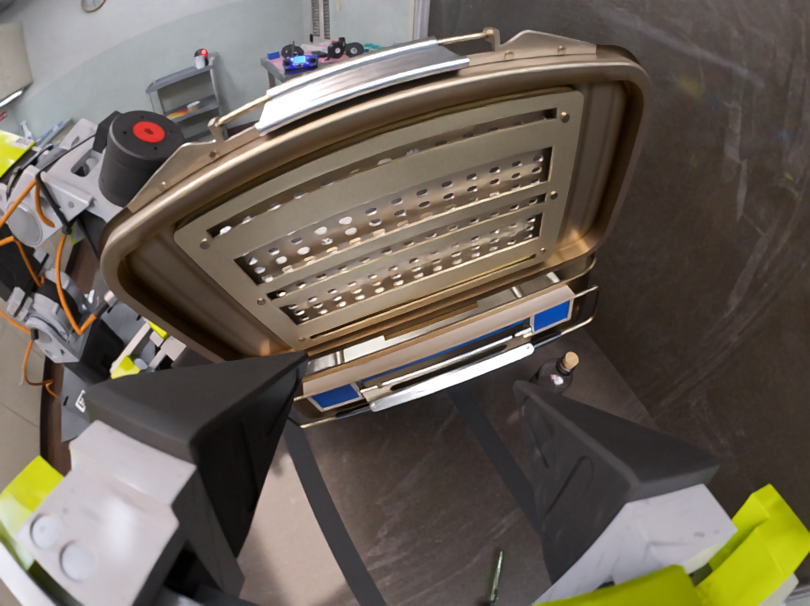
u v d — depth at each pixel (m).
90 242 0.165
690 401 0.282
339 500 0.292
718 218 0.203
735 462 0.213
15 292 0.156
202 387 0.051
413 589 0.236
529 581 0.235
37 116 1.113
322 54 1.227
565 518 0.051
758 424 0.185
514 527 0.276
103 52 1.227
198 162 0.096
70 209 0.124
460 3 0.363
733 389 0.220
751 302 0.188
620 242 0.331
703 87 0.158
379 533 0.273
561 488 0.055
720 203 0.195
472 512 0.289
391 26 1.137
